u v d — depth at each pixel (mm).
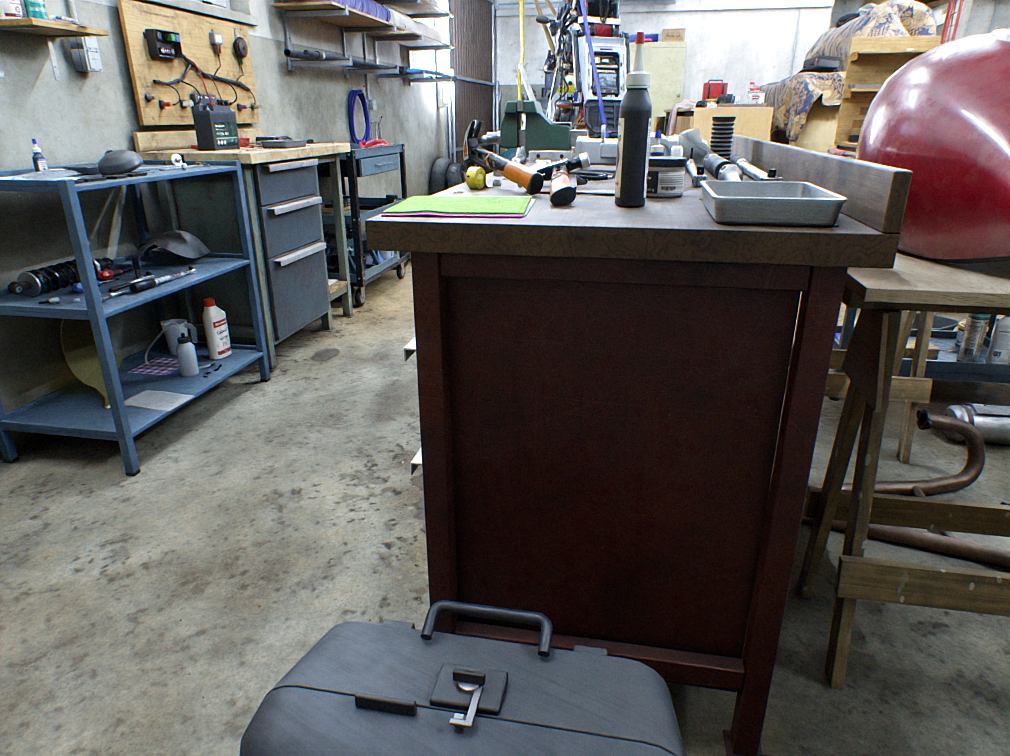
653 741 700
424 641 851
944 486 1877
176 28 2694
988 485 1941
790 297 879
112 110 2452
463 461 1063
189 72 2788
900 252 1228
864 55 4292
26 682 1273
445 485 1037
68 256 2304
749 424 952
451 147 6769
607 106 4221
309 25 3830
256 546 1673
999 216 968
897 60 4268
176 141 2746
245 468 2044
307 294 3048
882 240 769
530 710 738
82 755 1127
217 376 2410
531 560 1107
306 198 2979
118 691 1252
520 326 964
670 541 1044
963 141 1017
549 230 837
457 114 7033
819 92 4912
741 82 8122
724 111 5022
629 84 949
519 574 1121
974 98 1026
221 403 2507
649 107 943
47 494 1906
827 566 1594
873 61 4295
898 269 1093
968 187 1013
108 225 2469
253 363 2911
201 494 1904
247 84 3200
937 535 1640
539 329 961
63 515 1805
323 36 4004
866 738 1155
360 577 1560
